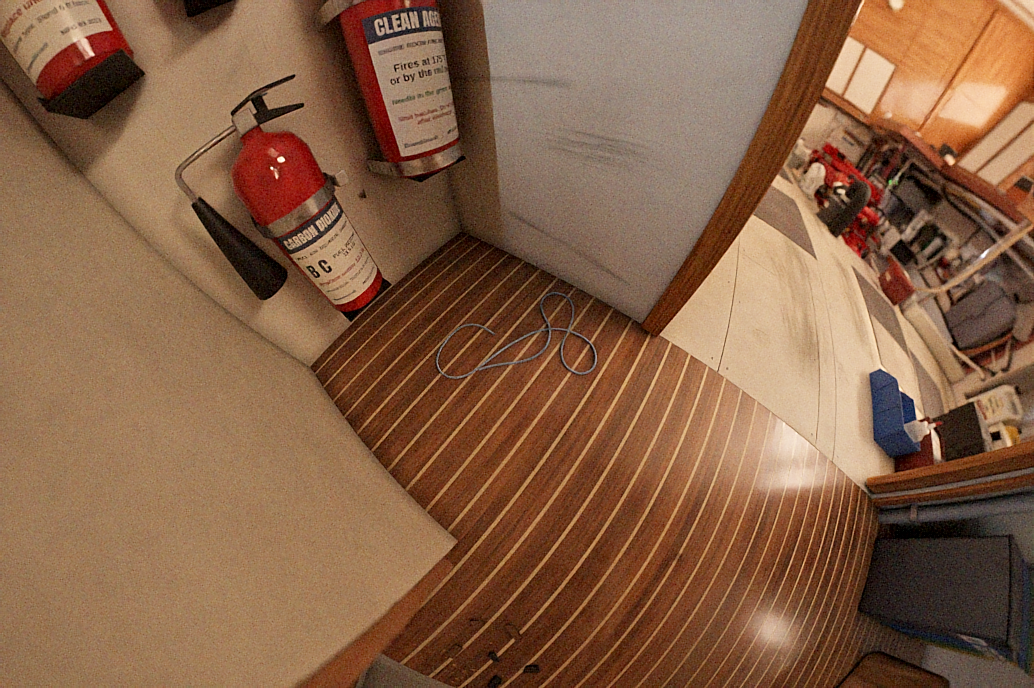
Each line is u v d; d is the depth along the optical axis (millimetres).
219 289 280
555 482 412
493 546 361
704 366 503
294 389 367
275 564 96
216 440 130
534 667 236
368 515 251
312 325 501
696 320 565
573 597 308
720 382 480
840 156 868
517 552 355
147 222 125
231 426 161
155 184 113
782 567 253
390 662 231
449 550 326
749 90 135
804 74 76
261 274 276
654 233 380
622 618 277
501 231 644
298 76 195
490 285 640
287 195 233
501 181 506
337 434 382
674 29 131
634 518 369
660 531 351
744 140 184
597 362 523
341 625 91
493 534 372
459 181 584
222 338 242
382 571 177
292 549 120
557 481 413
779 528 300
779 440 395
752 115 155
